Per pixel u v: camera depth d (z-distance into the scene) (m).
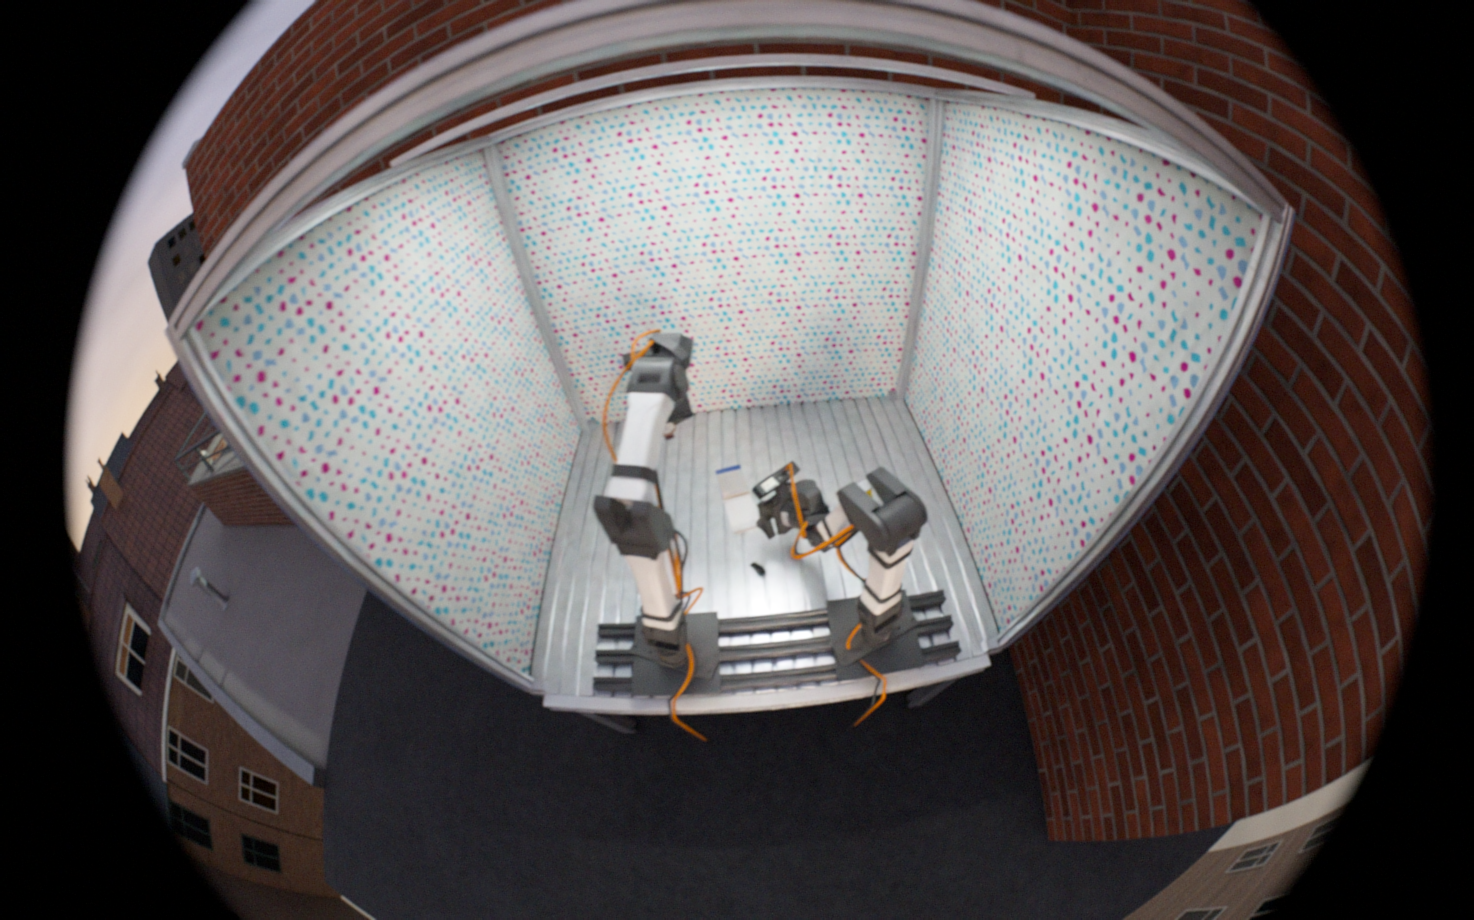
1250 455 0.440
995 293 0.785
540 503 1.108
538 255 1.005
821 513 0.901
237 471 1.641
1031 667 1.320
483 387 0.854
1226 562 0.504
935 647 0.858
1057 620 1.187
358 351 0.464
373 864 0.784
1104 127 0.313
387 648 1.607
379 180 0.411
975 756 1.240
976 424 0.970
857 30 0.114
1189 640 0.587
